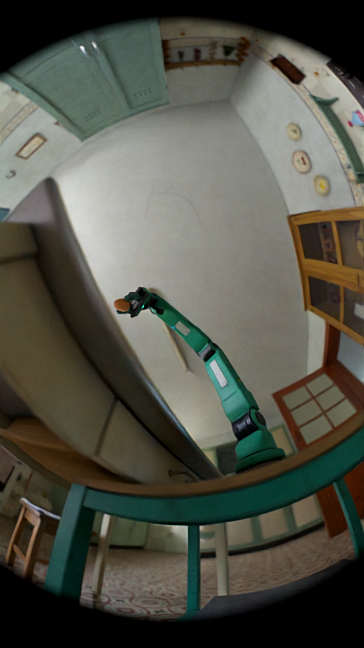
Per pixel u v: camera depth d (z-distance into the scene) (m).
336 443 0.096
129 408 0.258
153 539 1.242
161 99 0.634
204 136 1.241
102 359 0.220
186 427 3.000
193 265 1.875
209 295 2.002
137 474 0.188
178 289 1.985
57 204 0.146
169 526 1.488
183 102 0.943
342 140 0.294
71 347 0.195
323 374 1.713
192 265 1.876
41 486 1.003
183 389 2.573
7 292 0.117
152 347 2.288
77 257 0.173
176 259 1.854
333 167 0.596
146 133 1.228
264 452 0.283
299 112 0.423
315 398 1.521
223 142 1.263
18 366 0.111
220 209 1.620
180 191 1.555
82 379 0.193
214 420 2.902
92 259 1.854
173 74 0.450
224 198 1.566
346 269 0.716
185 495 0.124
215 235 1.738
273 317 2.085
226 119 1.092
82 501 0.123
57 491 1.091
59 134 0.802
